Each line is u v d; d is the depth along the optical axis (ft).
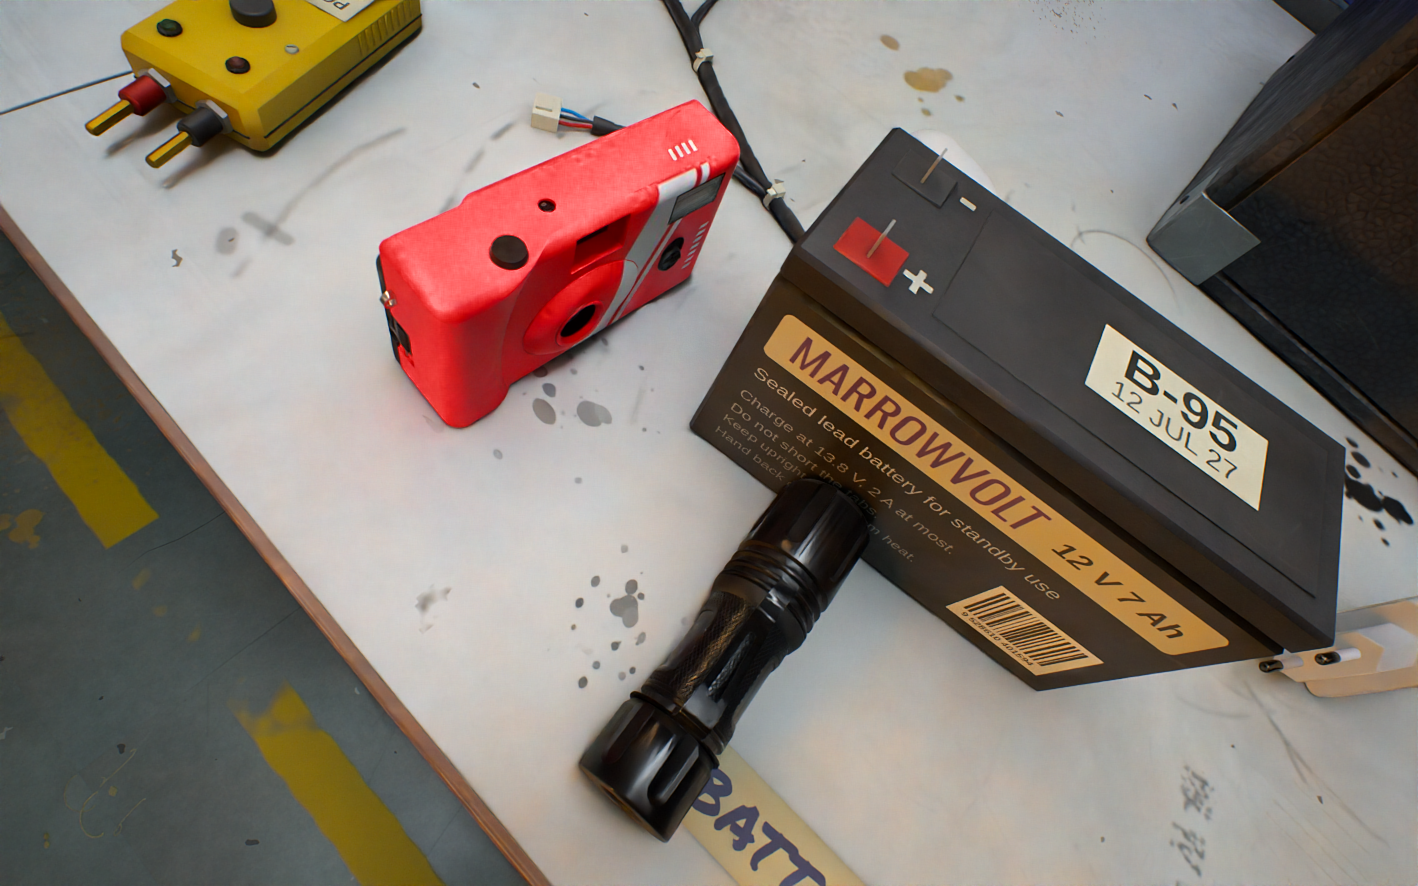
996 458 0.541
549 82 0.962
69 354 3.124
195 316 0.680
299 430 0.659
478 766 0.578
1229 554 0.493
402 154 0.838
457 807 2.771
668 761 0.533
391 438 0.680
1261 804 0.764
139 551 2.859
